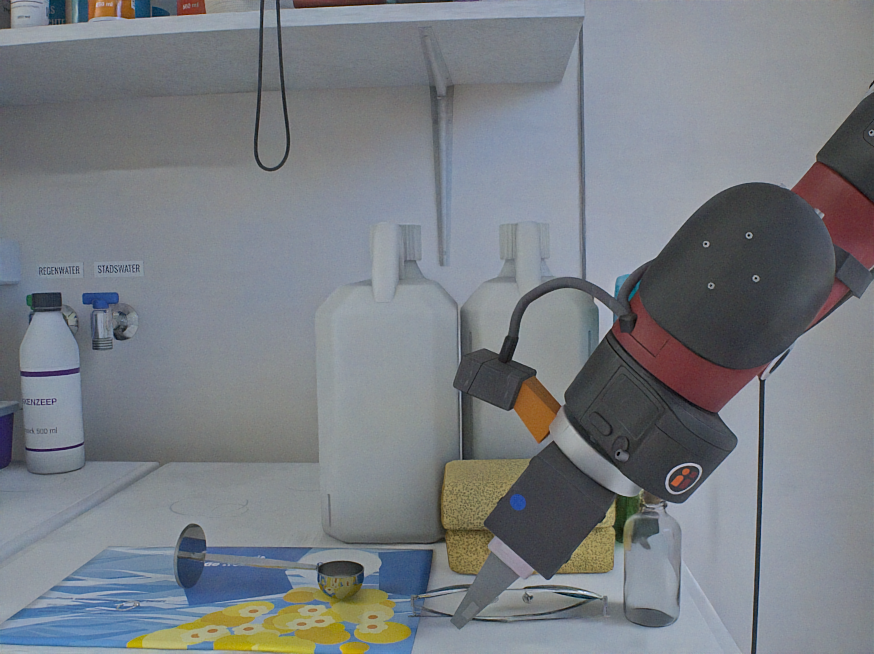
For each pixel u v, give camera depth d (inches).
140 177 45.59
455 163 44.52
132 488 37.65
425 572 26.21
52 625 22.17
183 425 46.56
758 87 43.25
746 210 17.78
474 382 20.99
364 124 44.64
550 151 44.17
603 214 44.27
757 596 42.54
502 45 36.37
